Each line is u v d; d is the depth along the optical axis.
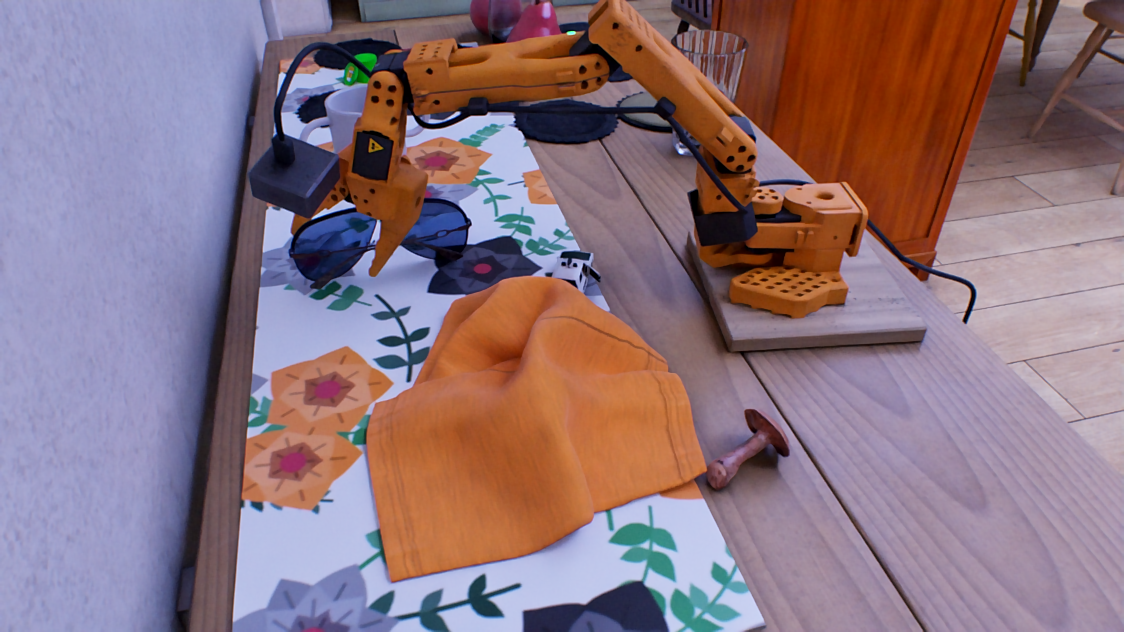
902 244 1.898
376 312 0.611
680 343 0.583
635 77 0.501
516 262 0.664
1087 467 0.485
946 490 0.472
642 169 0.801
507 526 0.446
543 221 0.716
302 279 0.647
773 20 1.553
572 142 0.851
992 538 0.444
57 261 0.359
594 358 0.535
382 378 0.551
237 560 0.433
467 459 0.477
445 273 0.652
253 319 0.609
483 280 0.644
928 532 0.448
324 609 0.410
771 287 0.586
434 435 0.489
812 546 0.442
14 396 0.301
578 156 0.824
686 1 2.361
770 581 0.424
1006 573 0.426
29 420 0.310
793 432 0.515
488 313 0.539
